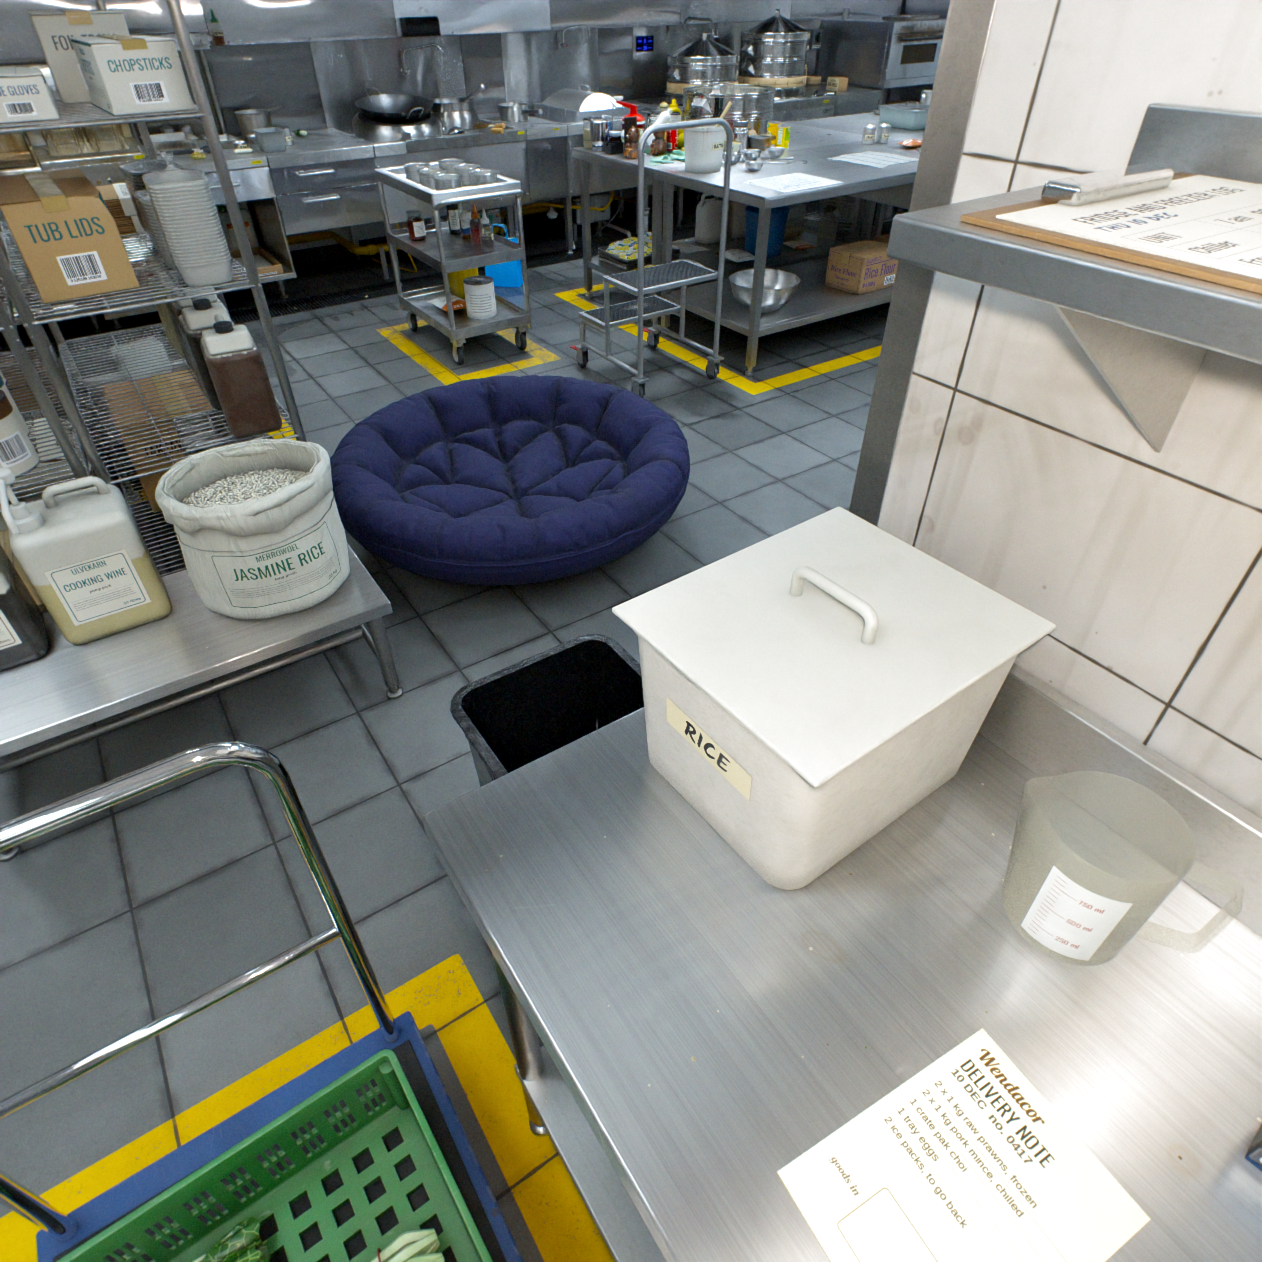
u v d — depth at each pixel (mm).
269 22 4739
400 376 3939
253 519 1714
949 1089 613
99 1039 1475
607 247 4730
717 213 4888
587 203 4535
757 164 3754
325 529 1882
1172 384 595
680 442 2627
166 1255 1061
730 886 755
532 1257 1216
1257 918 705
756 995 674
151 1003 1526
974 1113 600
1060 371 700
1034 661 832
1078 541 743
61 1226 1086
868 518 955
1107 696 776
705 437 3379
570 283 5115
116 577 1792
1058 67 616
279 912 1673
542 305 4775
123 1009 1518
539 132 5014
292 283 5182
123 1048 982
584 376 3913
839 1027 653
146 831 1836
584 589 2547
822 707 650
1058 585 777
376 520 2284
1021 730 850
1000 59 648
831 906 737
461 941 1618
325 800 1900
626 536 2340
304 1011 1511
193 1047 1462
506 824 813
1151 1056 632
